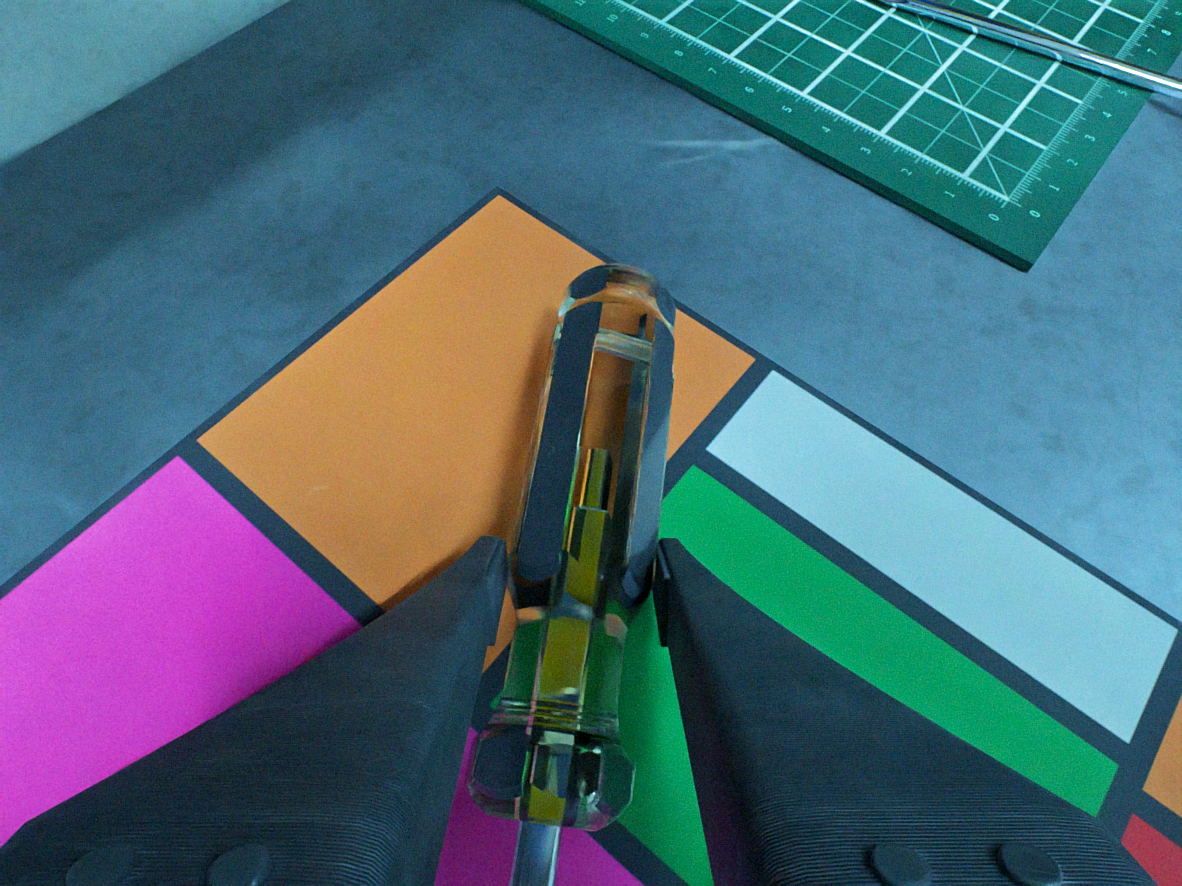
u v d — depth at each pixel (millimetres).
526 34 226
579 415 129
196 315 174
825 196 197
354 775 65
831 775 67
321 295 177
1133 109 211
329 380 161
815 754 70
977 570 144
